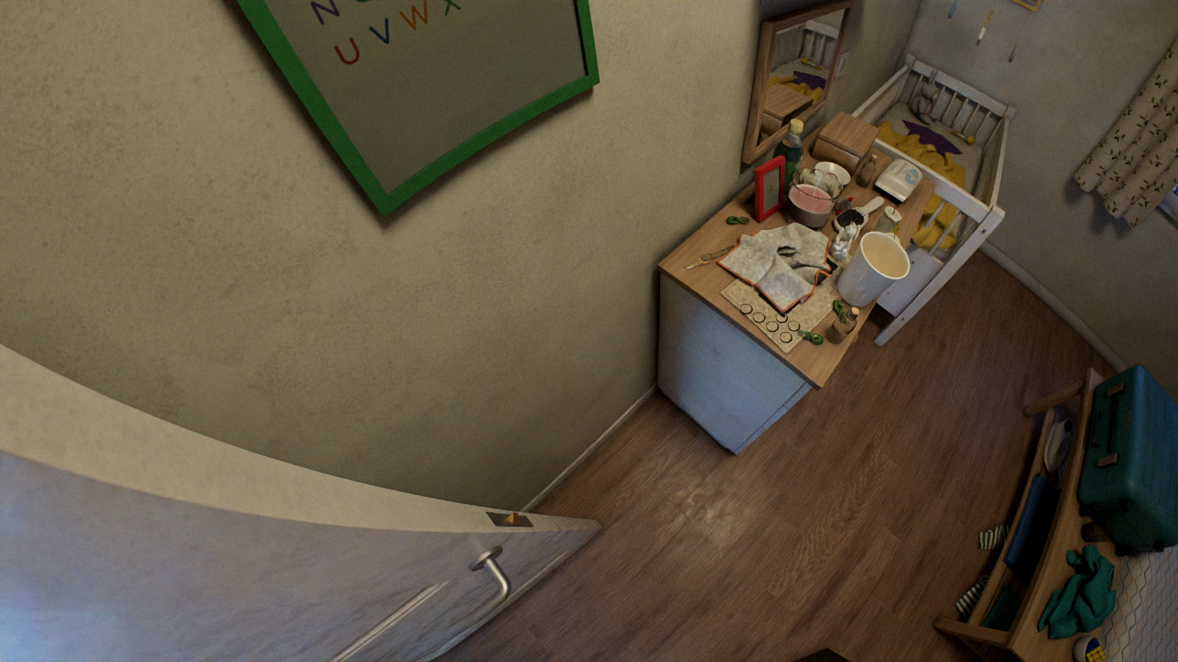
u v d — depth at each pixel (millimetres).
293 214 261
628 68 420
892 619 966
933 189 840
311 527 154
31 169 73
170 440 95
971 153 1241
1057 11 601
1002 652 683
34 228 89
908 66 1320
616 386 1179
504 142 379
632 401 1432
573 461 1385
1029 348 1329
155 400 224
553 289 625
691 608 1138
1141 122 492
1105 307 1074
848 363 1488
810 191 789
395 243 362
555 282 617
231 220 219
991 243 1584
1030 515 873
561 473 1368
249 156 204
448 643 966
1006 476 1093
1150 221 681
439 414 606
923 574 1016
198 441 111
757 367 795
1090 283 1113
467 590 518
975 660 780
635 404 1463
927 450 1241
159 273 187
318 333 349
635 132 513
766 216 833
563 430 1090
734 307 736
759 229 827
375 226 332
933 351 1438
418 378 516
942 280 1039
